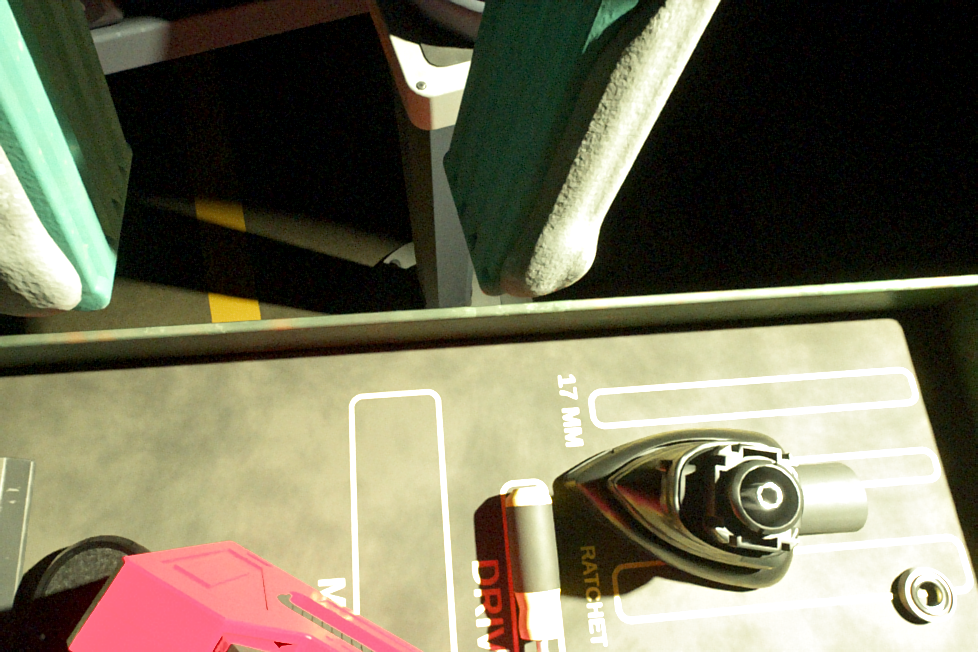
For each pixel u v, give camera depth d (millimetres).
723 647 367
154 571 251
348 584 370
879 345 426
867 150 1459
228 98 1439
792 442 404
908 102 1503
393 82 602
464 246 897
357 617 354
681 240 1373
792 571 381
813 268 1365
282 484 386
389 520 382
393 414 401
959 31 1572
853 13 1577
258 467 388
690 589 376
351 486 386
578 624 368
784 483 309
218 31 344
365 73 1473
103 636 238
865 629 373
